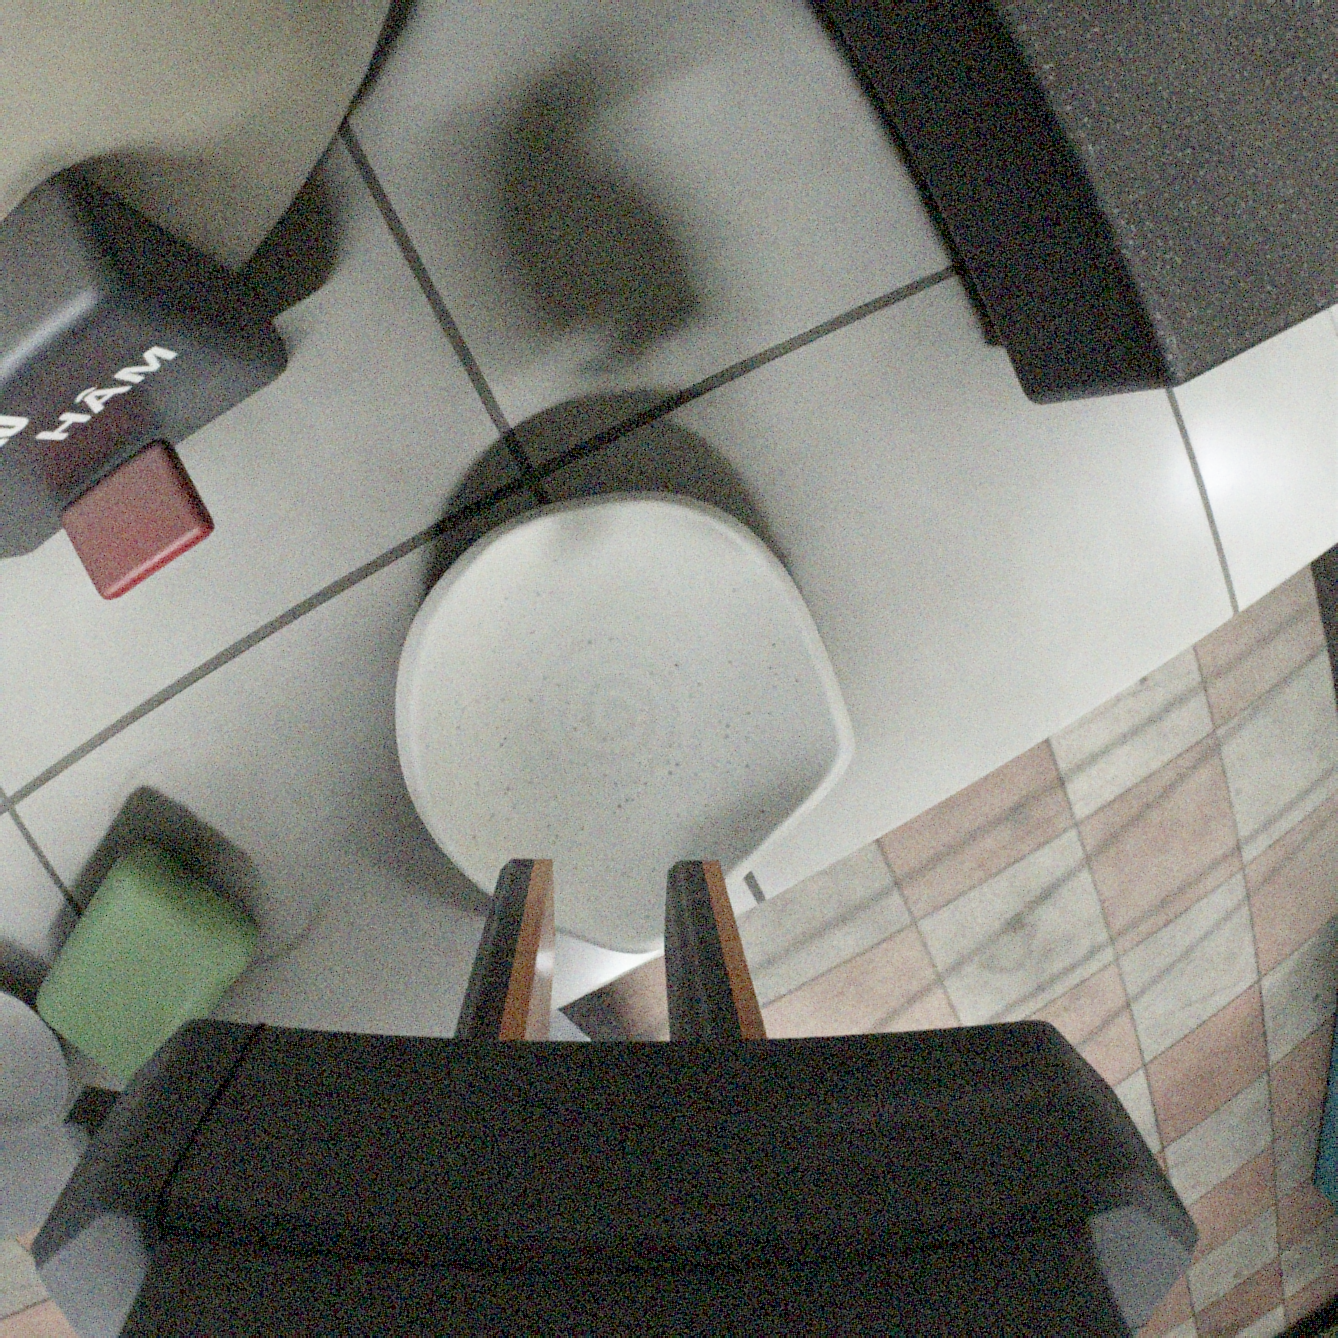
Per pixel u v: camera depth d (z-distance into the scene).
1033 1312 0.050
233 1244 0.053
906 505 0.237
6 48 0.068
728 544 0.201
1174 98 0.137
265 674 0.223
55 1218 0.056
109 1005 0.212
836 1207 0.059
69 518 0.153
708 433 0.225
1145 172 0.141
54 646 0.211
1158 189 0.142
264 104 0.126
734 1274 0.056
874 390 0.228
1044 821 1.195
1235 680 1.195
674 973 0.120
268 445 0.209
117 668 0.216
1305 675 1.218
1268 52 0.137
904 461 0.234
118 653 0.215
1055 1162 0.062
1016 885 1.213
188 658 0.218
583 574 0.210
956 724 0.255
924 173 0.192
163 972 0.212
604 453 0.222
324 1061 0.071
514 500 0.222
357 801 0.234
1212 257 0.147
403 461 0.216
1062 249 0.161
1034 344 0.192
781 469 0.230
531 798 0.226
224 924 0.218
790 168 0.211
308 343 0.205
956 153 0.174
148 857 0.213
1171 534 0.251
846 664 0.245
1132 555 0.251
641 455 0.224
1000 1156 0.063
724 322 0.219
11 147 0.078
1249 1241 1.615
